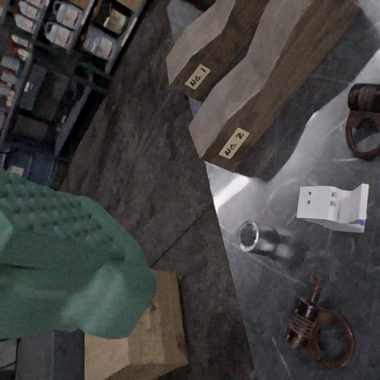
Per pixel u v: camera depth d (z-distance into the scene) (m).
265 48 0.577
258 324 0.566
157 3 3.513
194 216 2.236
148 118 3.115
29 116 4.772
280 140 0.611
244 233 0.580
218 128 0.616
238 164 0.682
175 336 1.956
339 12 0.524
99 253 0.068
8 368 4.785
